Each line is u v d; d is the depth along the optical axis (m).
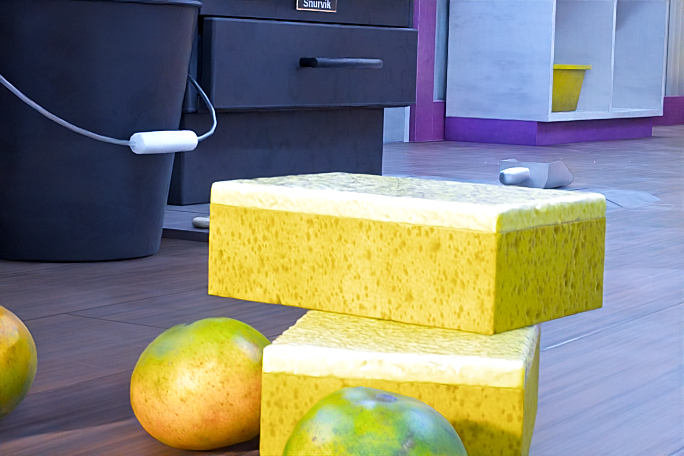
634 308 1.333
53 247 1.507
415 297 0.828
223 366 0.786
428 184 0.925
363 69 2.237
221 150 2.048
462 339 0.790
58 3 1.449
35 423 0.867
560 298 0.860
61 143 1.483
